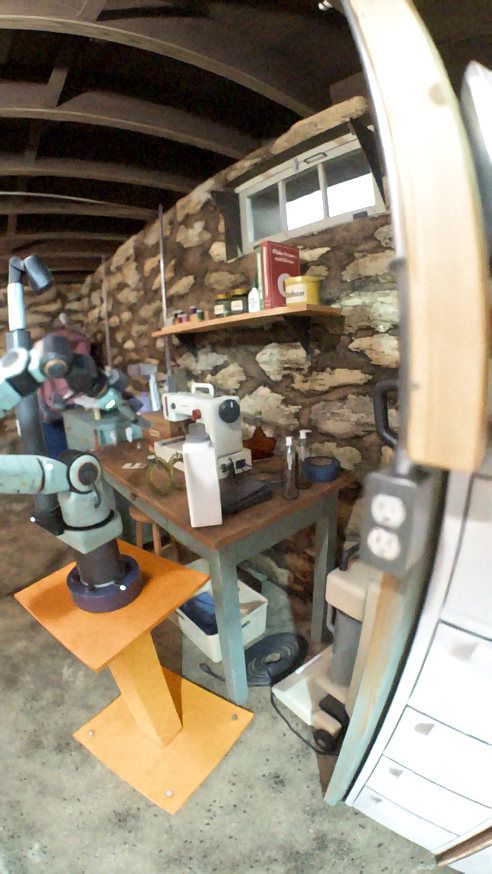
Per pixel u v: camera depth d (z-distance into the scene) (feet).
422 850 1.201
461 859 0.840
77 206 4.889
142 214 5.727
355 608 2.377
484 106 0.582
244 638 4.097
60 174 3.563
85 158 3.634
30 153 2.978
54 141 3.254
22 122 2.764
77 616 1.961
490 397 2.097
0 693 2.922
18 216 5.188
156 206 5.865
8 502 8.962
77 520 1.954
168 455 4.092
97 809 1.776
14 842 1.111
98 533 1.986
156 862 1.318
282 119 3.581
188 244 5.279
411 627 1.363
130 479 3.735
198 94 3.074
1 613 4.427
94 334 10.007
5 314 8.957
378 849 1.340
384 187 2.692
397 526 0.994
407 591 1.167
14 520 7.821
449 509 1.085
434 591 1.170
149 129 2.982
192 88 2.930
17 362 1.218
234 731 2.818
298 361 4.000
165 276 5.925
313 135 3.053
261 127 3.886
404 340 0.925
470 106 0.615
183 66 2.469
